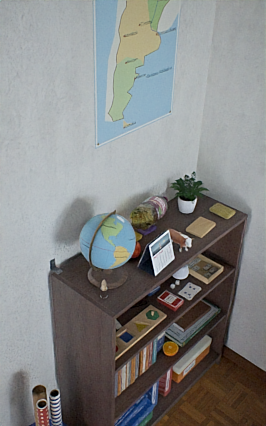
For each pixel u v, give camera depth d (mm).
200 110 2259
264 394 2678
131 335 2058
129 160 2017
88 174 1864
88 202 1931
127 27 1704
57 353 2149
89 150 1814
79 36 1568
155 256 1885
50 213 1796
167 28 1860
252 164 2217
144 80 1881
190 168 2404
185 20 1922
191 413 2573
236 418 2560
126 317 2143
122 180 2037
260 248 2383
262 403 2635
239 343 2760
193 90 2153
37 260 1848
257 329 2622
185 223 2189
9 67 1425
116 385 2141
